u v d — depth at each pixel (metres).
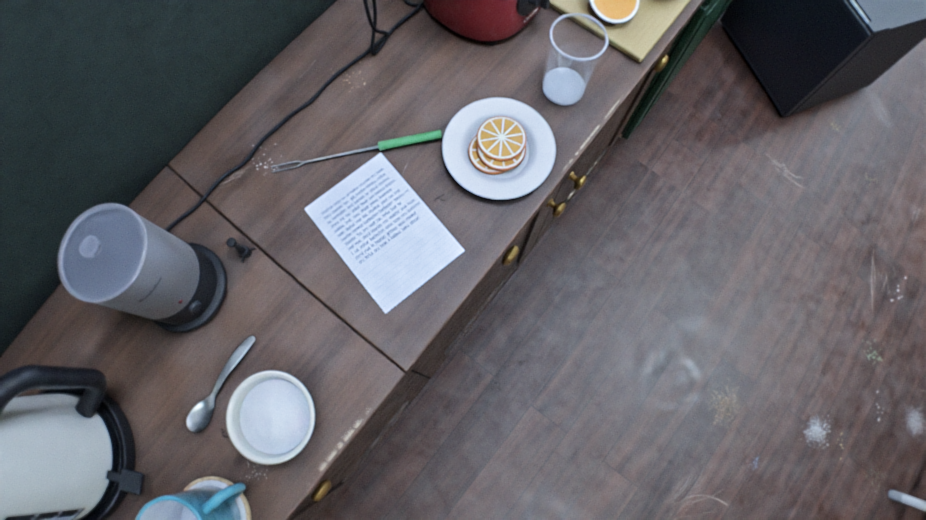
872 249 1.555
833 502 1.333
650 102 1.347
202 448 0.576
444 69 0.724
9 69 0.412
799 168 1.631
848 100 1.717
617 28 0.734
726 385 1.430
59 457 0.463
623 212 1.575
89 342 0.607
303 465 0.574
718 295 1.505
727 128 1.667
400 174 0.677
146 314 0.526
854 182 1.622
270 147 0.687
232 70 0.676
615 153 1.631
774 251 1.547
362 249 0.647
